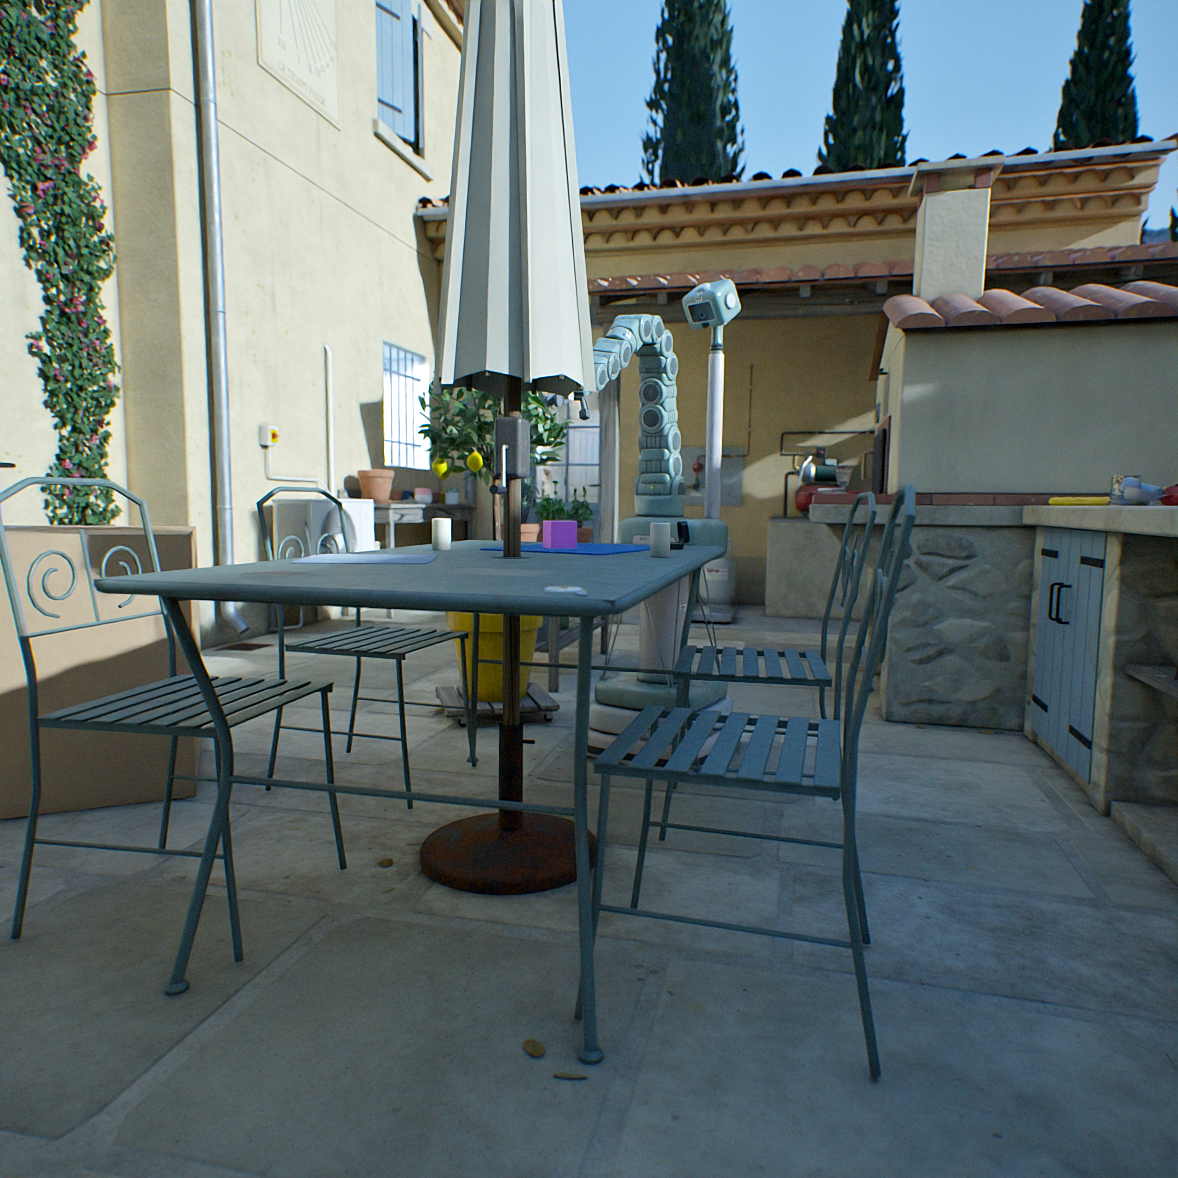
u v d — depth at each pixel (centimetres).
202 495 493.9
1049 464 329.5
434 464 330.5
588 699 136.4
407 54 697.7
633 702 287.4
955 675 344.5
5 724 234.7
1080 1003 156.0
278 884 197.6
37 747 168.7
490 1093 129.5
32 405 433.1
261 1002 152.1
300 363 583.0
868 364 709.0
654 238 726.4
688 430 748.9
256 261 534.8
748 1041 142.5
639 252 745.2
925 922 184.0
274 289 553.0
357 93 644.9
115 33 467.6
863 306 565.5
